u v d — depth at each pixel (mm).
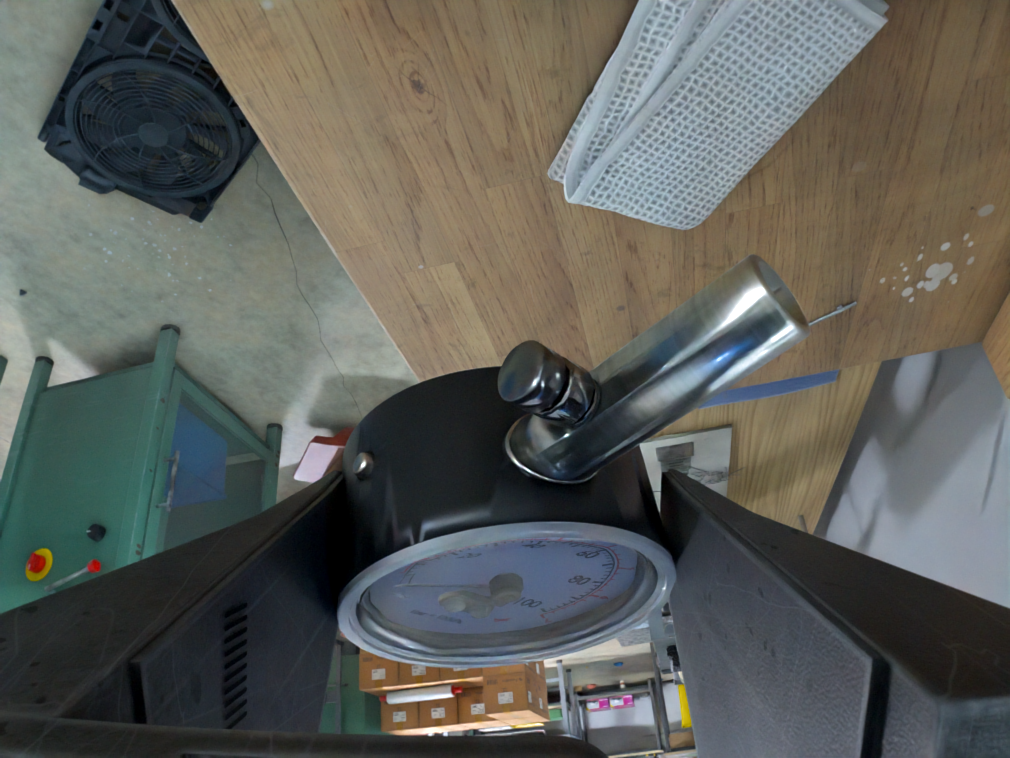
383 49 405
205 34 386
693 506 106
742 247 576
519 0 386
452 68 420
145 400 1909
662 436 1122
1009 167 512
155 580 75
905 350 729
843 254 591
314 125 446
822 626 67
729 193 523
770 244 575
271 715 87
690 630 107
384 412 117
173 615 66
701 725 101
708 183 487
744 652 86
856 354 729
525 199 516
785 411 1085
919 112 466
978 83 445
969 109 464
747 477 1291
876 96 453
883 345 718
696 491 110
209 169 1484
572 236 552
